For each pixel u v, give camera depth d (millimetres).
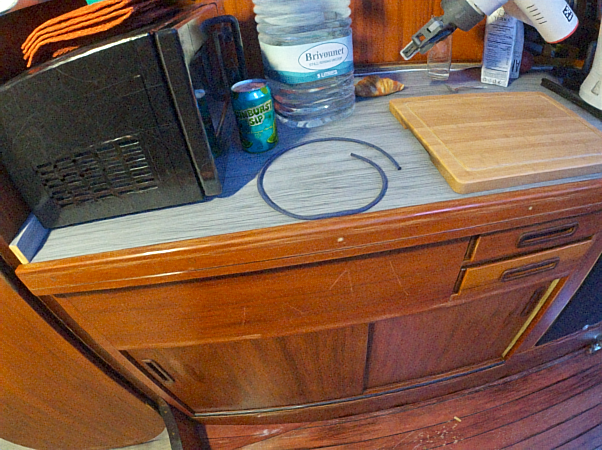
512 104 592
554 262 549
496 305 692
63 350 534
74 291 429
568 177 433
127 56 314
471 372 908
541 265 565
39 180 395
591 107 594
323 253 427
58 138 361
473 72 812
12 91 305
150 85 342
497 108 579
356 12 764
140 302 495
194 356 651
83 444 837
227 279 477
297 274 486
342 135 579
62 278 408
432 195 433
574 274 611
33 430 707
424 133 517
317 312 559
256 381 761
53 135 357
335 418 1020
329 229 401
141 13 385
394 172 480
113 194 431
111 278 417
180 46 321
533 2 408
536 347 881
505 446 849
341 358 719
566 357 1028
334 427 997
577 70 852
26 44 343
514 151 459
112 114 356
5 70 377
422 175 468
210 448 948
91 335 553
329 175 489
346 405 921
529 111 565
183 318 534
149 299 492
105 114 354
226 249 403
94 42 379
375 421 996
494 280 555
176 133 386
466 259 520
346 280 508
